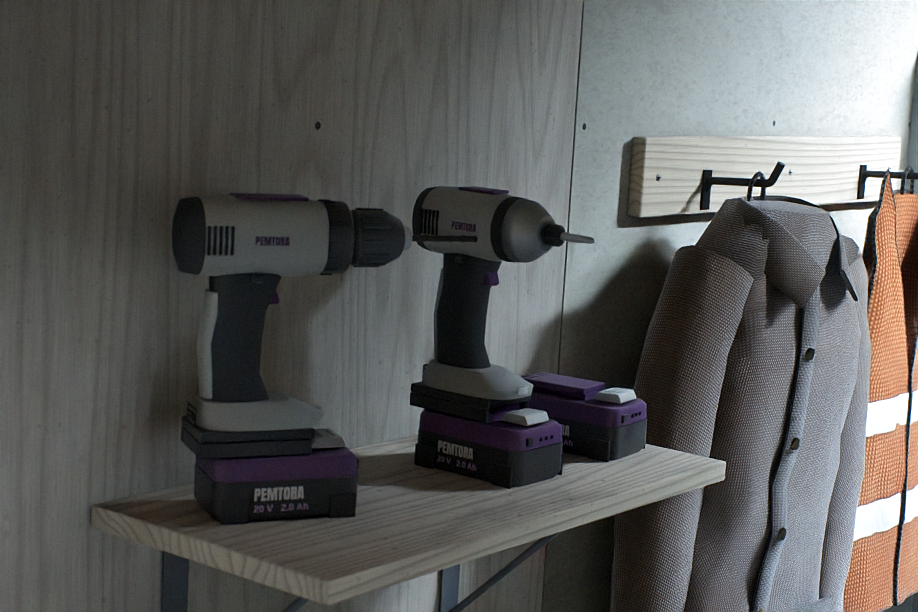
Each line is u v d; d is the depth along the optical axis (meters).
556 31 1.747
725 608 1.900
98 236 1.316
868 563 2.268
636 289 1.940
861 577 2.262
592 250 1.858
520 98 1.716
